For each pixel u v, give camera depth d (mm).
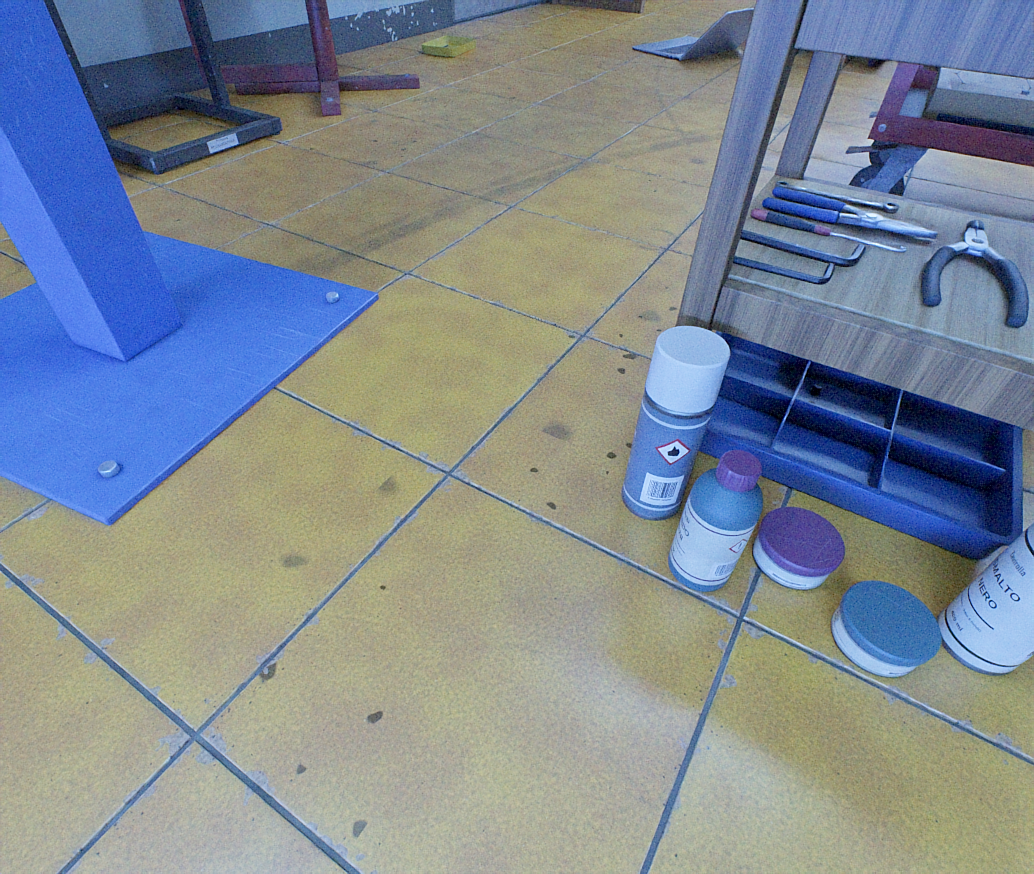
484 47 2296
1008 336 471
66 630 528
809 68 639
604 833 425
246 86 1743
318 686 497
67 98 637
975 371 456
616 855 416
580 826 428
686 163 1418
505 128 1582
